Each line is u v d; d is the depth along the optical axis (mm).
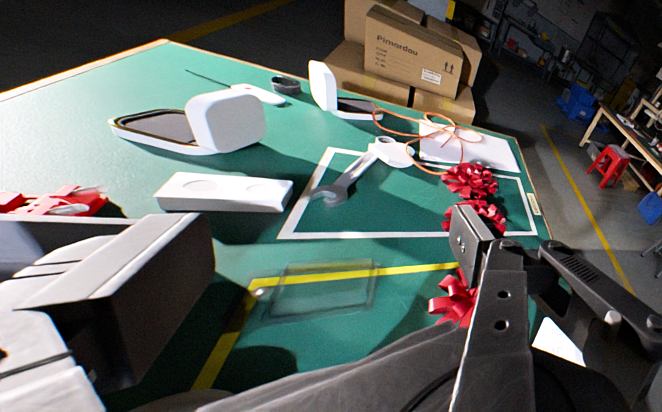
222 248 312
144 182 319
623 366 60
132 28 1207
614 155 2673
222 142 372
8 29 934
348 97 624
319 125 534
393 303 365
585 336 77
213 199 326
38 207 247
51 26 1021
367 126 609
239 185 351
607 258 1875
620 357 62
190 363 240
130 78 403
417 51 1339
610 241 2076
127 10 1267
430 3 1967
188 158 363
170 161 350
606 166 3103
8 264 228
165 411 203
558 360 51
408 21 1436
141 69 422
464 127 855
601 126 5297
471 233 89
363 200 460
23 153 283
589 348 66
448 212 518
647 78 8047
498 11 4498
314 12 2302
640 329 64
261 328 280
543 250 88
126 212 291
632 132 2633
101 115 347
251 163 404
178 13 1430
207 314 268
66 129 317
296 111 529
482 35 4765
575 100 4285
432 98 1480
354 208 439
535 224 671
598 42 6168
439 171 626
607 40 6497
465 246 93
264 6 1942
